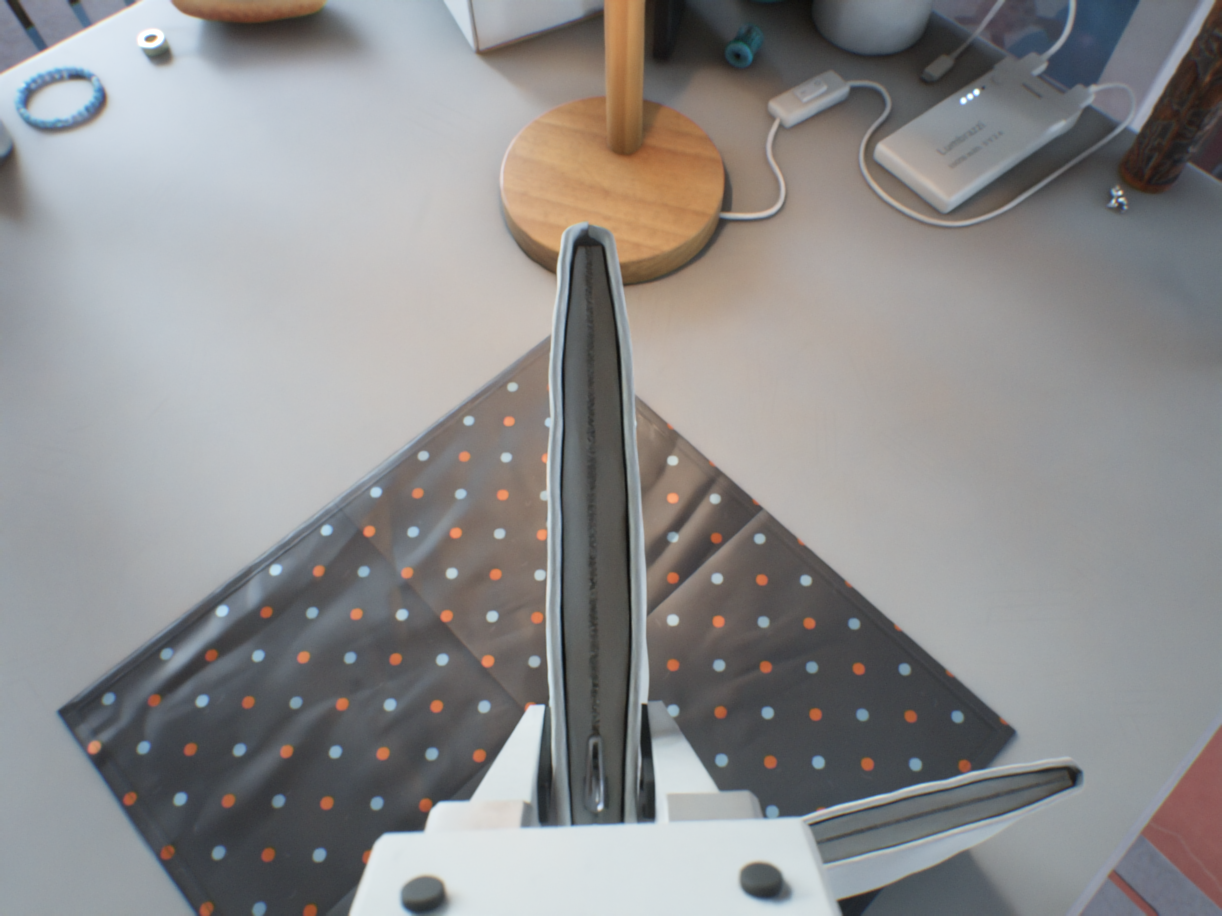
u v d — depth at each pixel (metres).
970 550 0.569
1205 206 0.691
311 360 0.630
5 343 0.636
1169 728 0.521
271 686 0.530
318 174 0.705
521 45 0.768
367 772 0.509
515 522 0.575
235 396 0.617
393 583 0.558
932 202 0.686
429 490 0.585
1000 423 0.608
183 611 0.551
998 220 0.685
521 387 0.619
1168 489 0.587
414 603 0.552
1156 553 0.568
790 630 0.545
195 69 0.755
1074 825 0.498
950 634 0.545
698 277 0.661
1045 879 0.486
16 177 0.703
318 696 0.527
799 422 0.609
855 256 0.670
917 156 0.691
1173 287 0.658
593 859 0.141
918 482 0.589
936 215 0.687
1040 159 0.712
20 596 0.555
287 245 0.674
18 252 0.671
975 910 0.480
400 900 0.132
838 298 0.653
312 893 0.482
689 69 0.755
